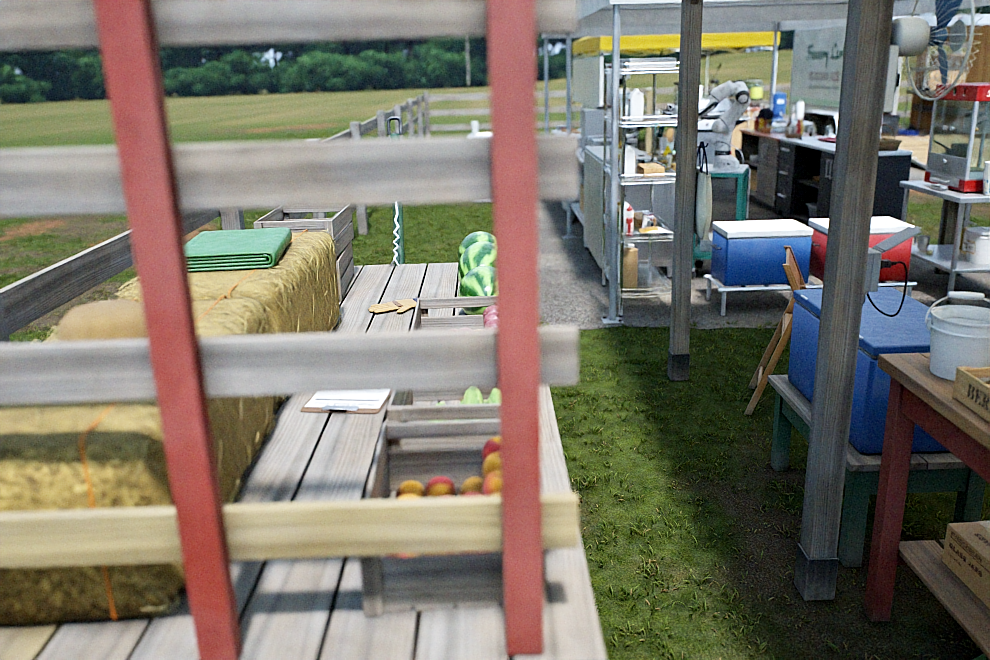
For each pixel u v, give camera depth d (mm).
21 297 2547
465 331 1227
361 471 1985
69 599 1432
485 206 10899
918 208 9862
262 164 1146
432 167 1151
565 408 4398
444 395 2364
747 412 4245
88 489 1373
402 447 1933
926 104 16600
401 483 1863
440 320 2839
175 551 1320
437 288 3628
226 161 1144
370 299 3478
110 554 1320
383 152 1144
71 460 1358
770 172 9722
